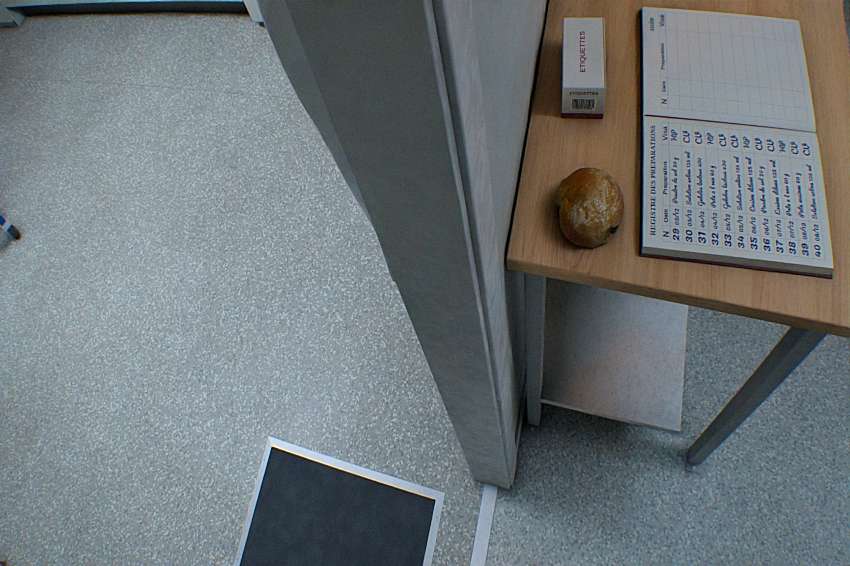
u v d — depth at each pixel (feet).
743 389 3.647
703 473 4.917
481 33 1.731
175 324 6.536
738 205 2.635
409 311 2.469
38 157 8.135
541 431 5.339
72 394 6.464
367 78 1.373
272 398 5.970
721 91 2.880
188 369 6.286
